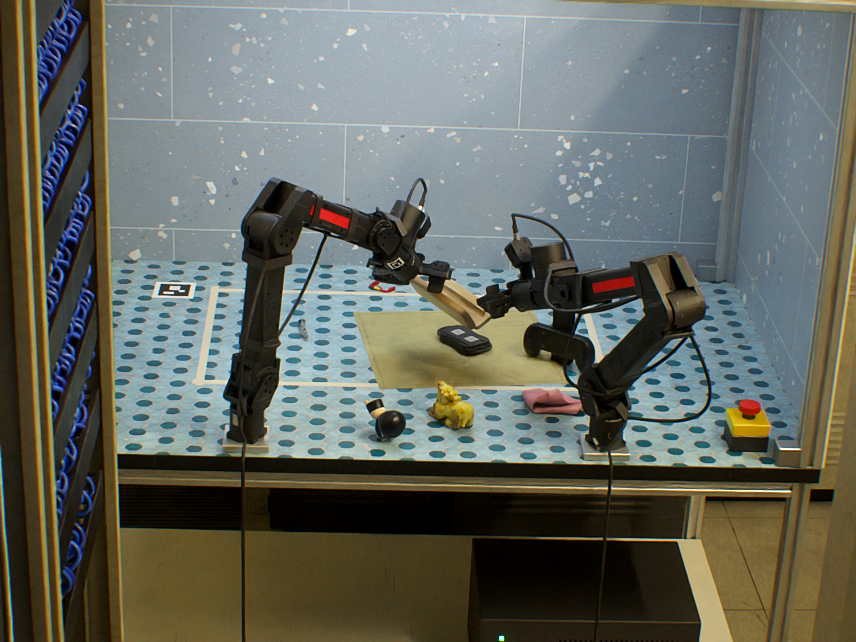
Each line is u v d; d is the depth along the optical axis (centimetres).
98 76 221.8
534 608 358.0
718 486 327.0
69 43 202.1
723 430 336.4
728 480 324.5
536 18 381.7
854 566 134.9
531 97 388.5
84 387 221.7
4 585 170.5
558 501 453.3
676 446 329.8
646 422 338.2
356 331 370.3
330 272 398.3
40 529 178.1
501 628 354.6
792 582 334.6
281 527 456.5
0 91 161.7
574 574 370.2
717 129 392.6
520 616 355.2
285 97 386.8
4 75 159.9
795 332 345.4
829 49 324.2
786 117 356.2
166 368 350.8
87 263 220.2
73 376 209.8
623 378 316.5
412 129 390.5
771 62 369.9
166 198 394.9
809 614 442.0
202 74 384.2
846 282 310.2
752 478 324.5
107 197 228.2
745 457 326.9
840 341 314.4
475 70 385.8
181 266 398.1
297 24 380.7
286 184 314.3
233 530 422.6
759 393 351.4
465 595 401.2
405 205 333.9
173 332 366.2
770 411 344.4
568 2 380.6
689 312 301.3
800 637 432.5
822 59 329.0
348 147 391.7
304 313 377.5
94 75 221.7
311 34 381.6
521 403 343.3
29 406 172.8
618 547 380.6
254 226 311.1
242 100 386.8
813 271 332.9
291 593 399.0
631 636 356.4
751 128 387.7
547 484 325.7
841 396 476.4
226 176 393.4
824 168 326.4
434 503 485.2
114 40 380.7
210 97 386.3
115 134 388.8
